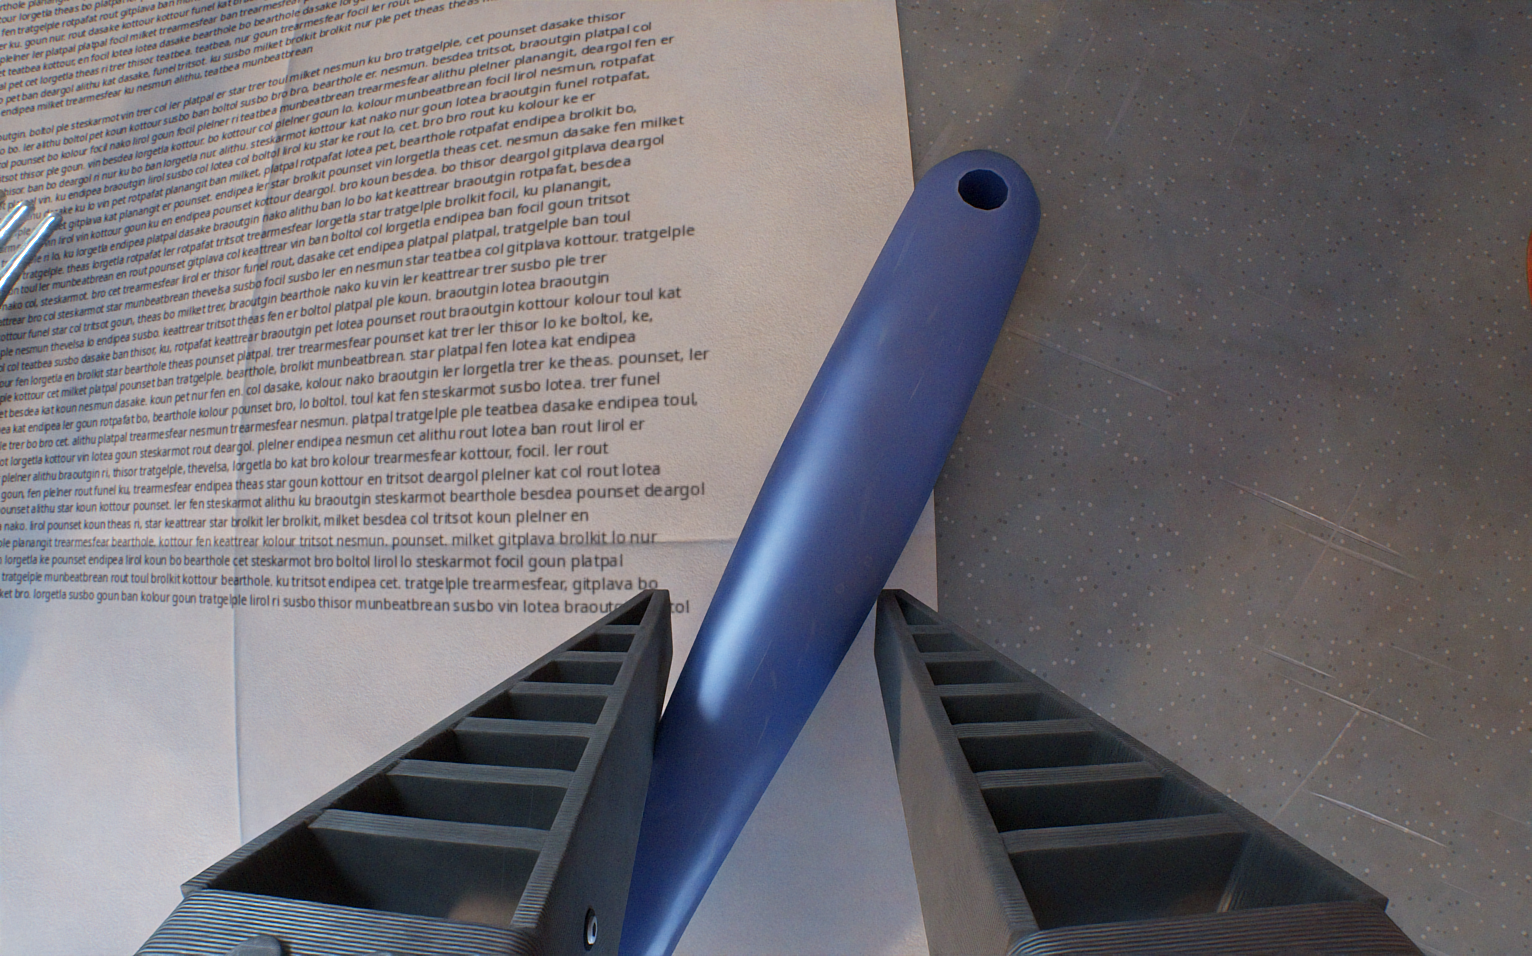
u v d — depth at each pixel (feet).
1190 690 0.405
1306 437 0.411
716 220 0.465
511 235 0.480
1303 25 0.436
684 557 0.445
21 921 0.475
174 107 0.533
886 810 0.418
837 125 0.463
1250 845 0.187
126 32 0.549
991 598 0.424
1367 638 0.395
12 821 0.484
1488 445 0.396
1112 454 0.424
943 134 0.455
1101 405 0.428
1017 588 0.423
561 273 0.473
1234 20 0.441
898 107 0.459
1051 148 0.447
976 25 0.461
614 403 0.460
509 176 0.485
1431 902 0.374
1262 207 0.428
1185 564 0.413
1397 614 0.394
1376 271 0.415
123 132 0.537
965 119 0.455
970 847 0.198
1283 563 0.406
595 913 0.216
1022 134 0.450
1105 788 0.219
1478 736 0.381
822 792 0.423
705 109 0.474
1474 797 0.377
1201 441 0.419
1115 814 0.223
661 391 0.457
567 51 0.491
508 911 0.201
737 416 0.450
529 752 0.256
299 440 0.484
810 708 0.351
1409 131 0.421
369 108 0.506
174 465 0.496
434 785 0.225
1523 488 0.391
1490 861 0.373
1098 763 0.249
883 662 0.374
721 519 0.445
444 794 0.226
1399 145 0.421
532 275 0.475
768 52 0.474
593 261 0.471
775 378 0.450
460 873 0.197
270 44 0.527
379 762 0.228
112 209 0.530
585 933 0.201
